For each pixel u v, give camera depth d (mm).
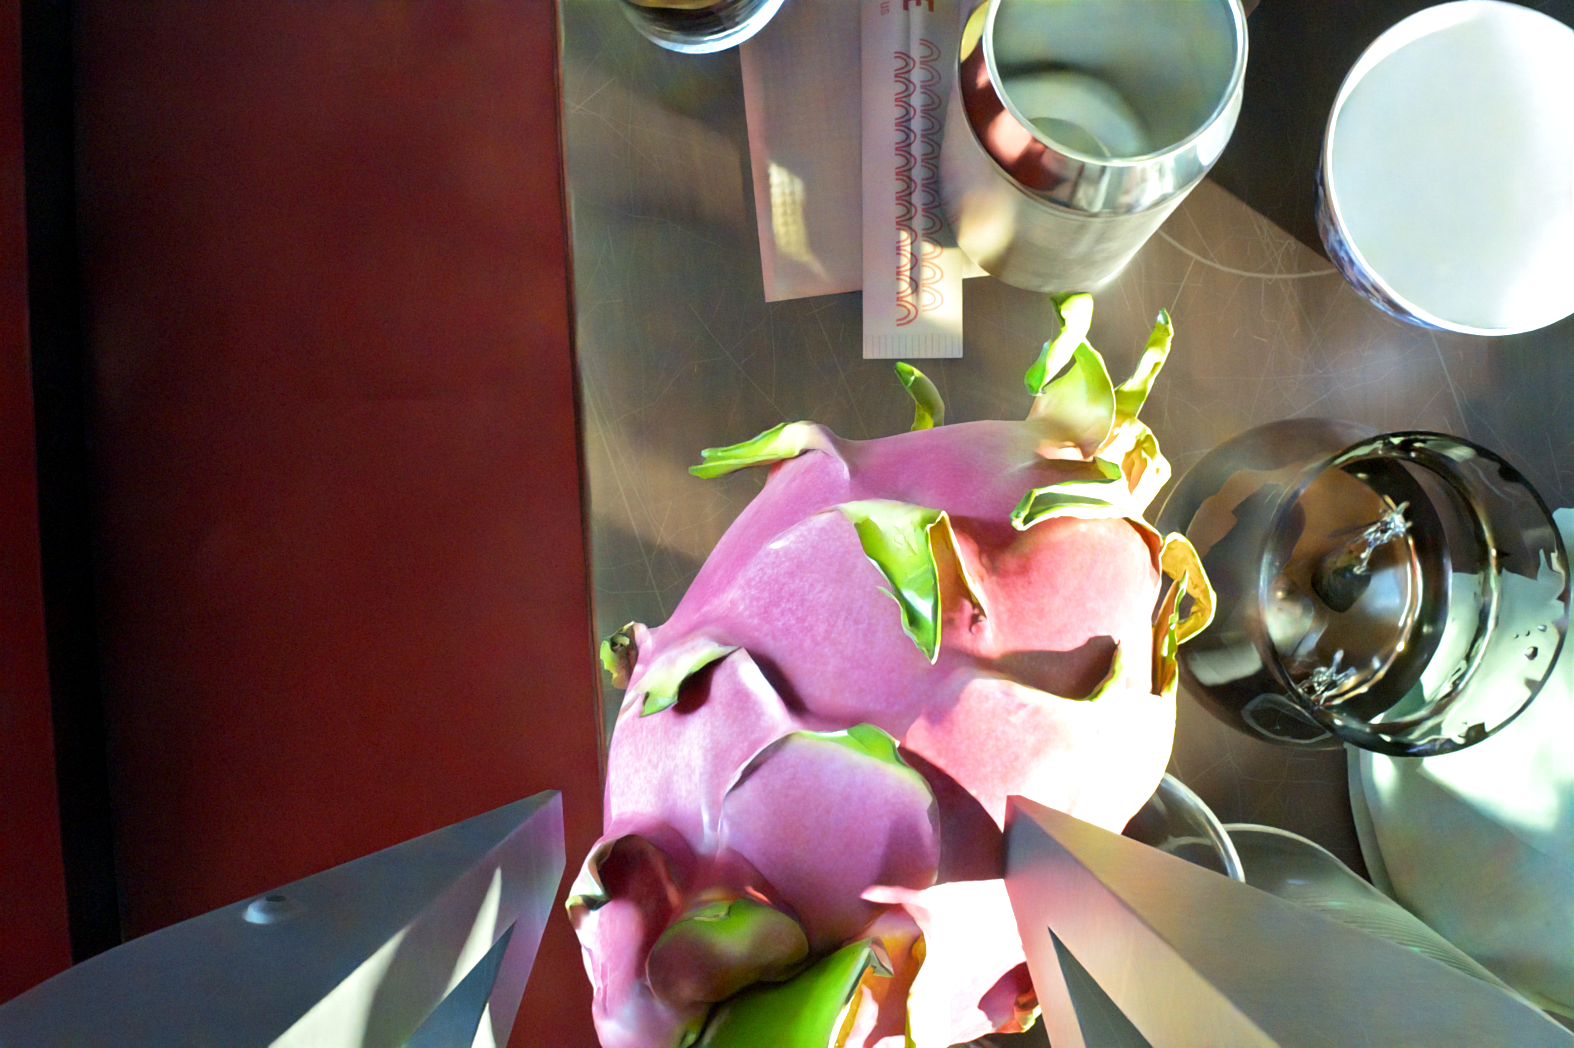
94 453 697
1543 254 328
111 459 692
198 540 683
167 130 686
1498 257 339
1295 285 365
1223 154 367
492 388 670
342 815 677
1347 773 363
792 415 376
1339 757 363
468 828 123
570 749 667
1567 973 338
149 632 688
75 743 691
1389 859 356
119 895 701
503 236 671
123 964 84
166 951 87
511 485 669
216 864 683
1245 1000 83
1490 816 346
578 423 383
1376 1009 80
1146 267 369
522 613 669
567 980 666
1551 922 346
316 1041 80
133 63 690
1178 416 368
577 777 667
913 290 368
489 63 672
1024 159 267
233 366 682
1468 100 335
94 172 695
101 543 695
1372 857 358
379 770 675
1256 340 366
